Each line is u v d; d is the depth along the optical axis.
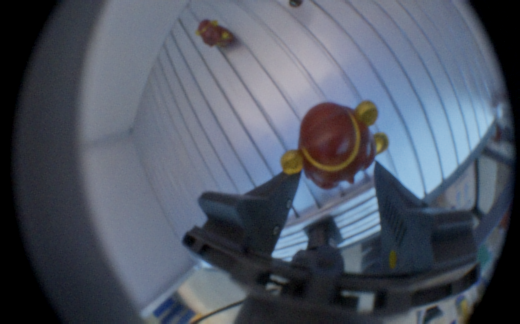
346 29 0.194
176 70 0.400
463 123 0.107
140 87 0.502
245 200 0.067
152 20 0.292
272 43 0.263
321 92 0.260
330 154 0.064
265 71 0.286
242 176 0.371
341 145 0.061
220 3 0.281
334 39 0.211
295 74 0.262
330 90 0.242
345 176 0.076
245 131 0.341
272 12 0.241
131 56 0.346
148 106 0.526
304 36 0.233
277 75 0.277
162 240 0.597
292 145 0.299
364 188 0.241
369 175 0.242
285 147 0.319
